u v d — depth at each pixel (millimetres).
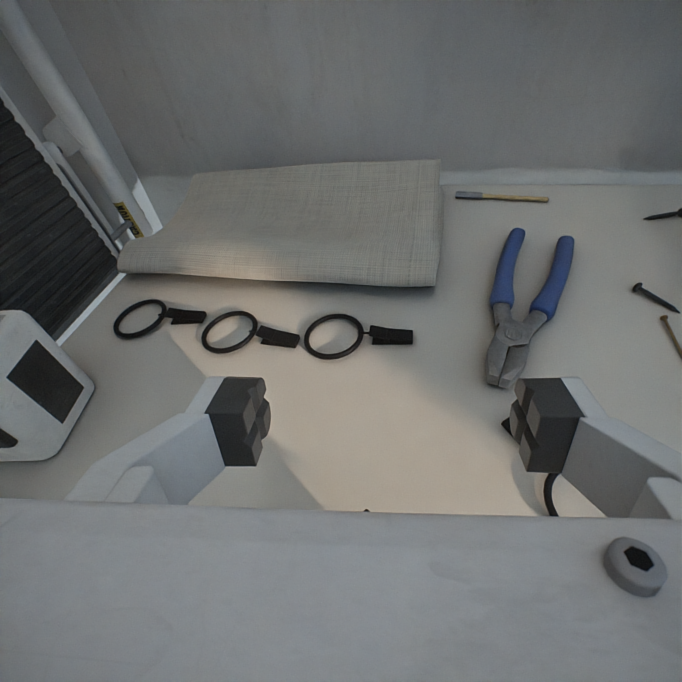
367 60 409
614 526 54
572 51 372
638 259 328
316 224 397
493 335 287
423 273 310
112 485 72
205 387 100
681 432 223
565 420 85
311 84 435
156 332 325
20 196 363
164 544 54
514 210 398
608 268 324
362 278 320
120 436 258
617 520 55
